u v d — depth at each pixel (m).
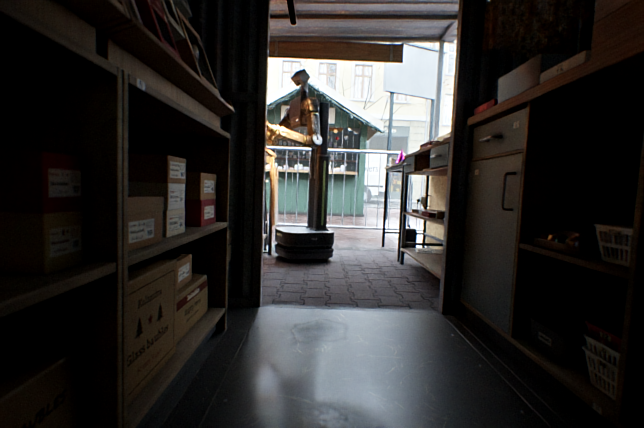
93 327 0.739
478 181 1.766
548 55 1.294
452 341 1.613
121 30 0.737
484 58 1.935
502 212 1.522
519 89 1.430
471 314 1.870
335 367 1.333
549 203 1.379
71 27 0.629
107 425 0.754
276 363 1.344
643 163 0.866
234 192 1.978
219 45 1.921
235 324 1.707
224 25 1.913
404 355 1.455
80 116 0.709
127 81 0.739
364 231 5.890
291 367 1.319
